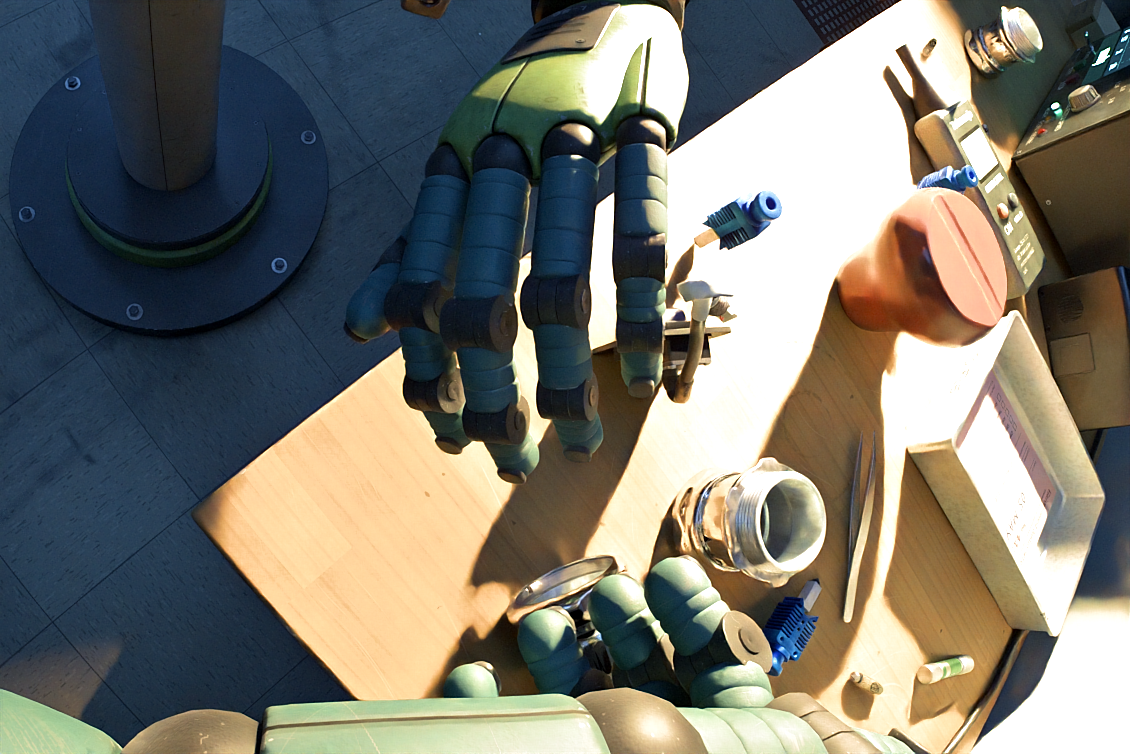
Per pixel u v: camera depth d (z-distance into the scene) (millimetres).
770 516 359
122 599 953
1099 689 415
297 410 1131
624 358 199
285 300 1150
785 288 424
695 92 1668
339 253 1207
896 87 529
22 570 890
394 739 62
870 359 450
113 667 927
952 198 382
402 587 291
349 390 296
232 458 1070
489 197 192
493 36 1429
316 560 277
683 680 131
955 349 501
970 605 465
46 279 934
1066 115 577
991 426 491
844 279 435
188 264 1037
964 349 496
